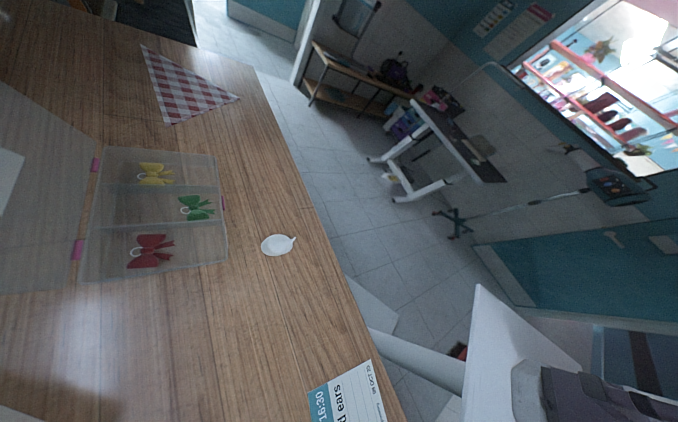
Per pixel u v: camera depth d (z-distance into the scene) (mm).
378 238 1579
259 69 2071
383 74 2282
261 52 2287
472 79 2083
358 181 1857
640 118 5470
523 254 1828
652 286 1306
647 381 1786
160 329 188
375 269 1399
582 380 296
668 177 1298
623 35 4645
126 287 192
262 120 416
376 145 2426
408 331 1261
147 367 172
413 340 1244
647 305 1339
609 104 2807
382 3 1677
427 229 1981
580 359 2055
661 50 4116
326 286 289
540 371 416
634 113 5530
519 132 1856
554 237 1633
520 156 1882
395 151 2016
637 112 5490
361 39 1928
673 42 3763
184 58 402
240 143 354
